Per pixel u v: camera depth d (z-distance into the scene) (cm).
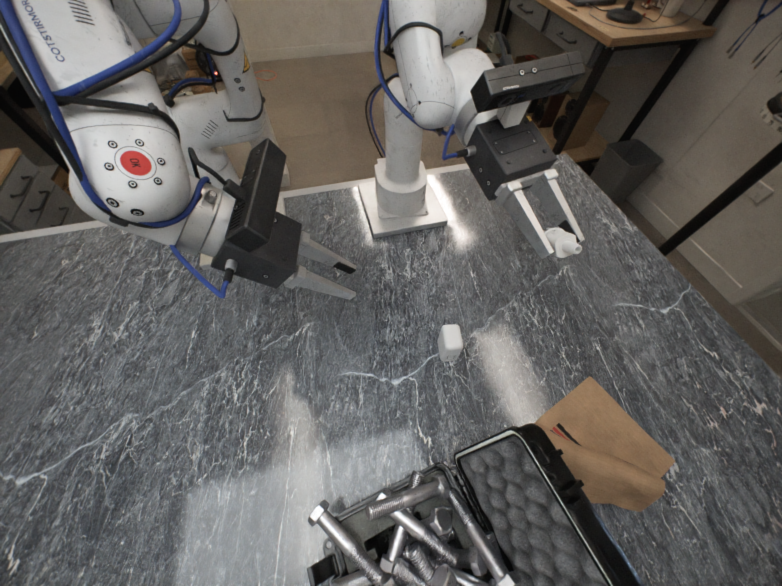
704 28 144.6
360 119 255.8
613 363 57.8
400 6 34.5
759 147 141.2
